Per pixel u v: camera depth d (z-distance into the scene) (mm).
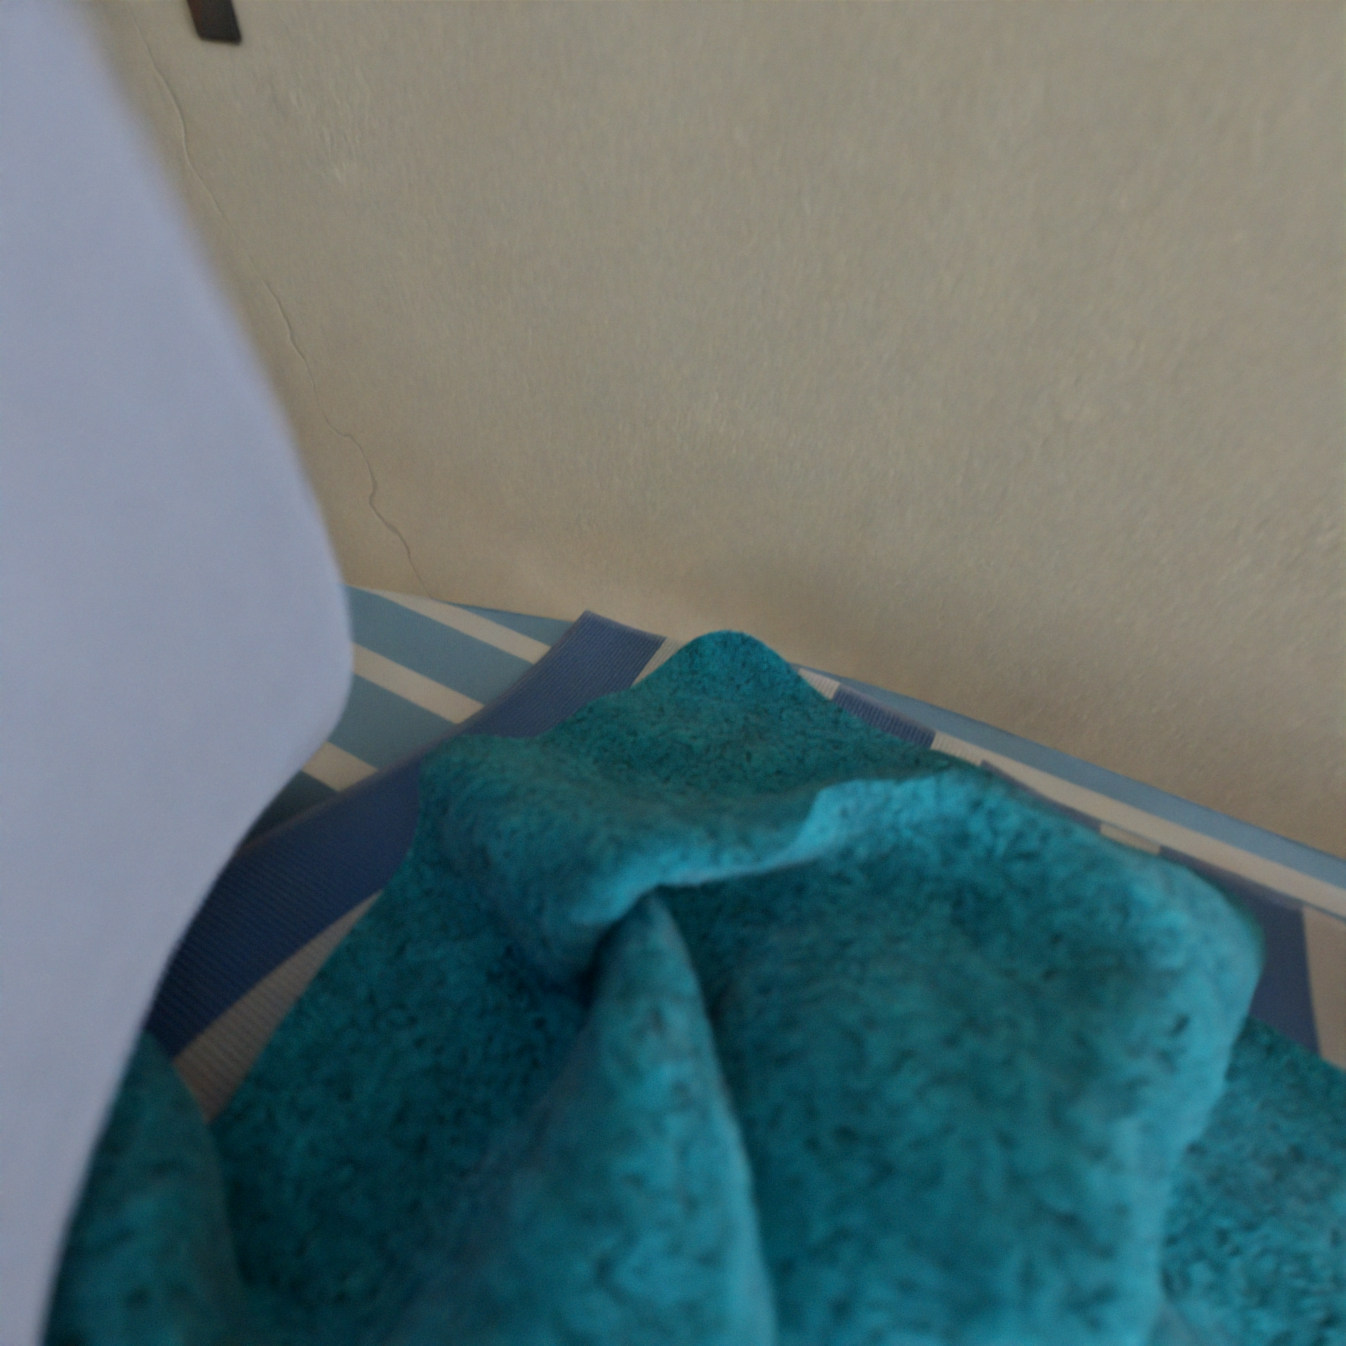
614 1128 70
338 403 298
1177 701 198
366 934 124
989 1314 66
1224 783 208
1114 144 132
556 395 237
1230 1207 104
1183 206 133
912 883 117
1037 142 138
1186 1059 86
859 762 172
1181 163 130
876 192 156
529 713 183
